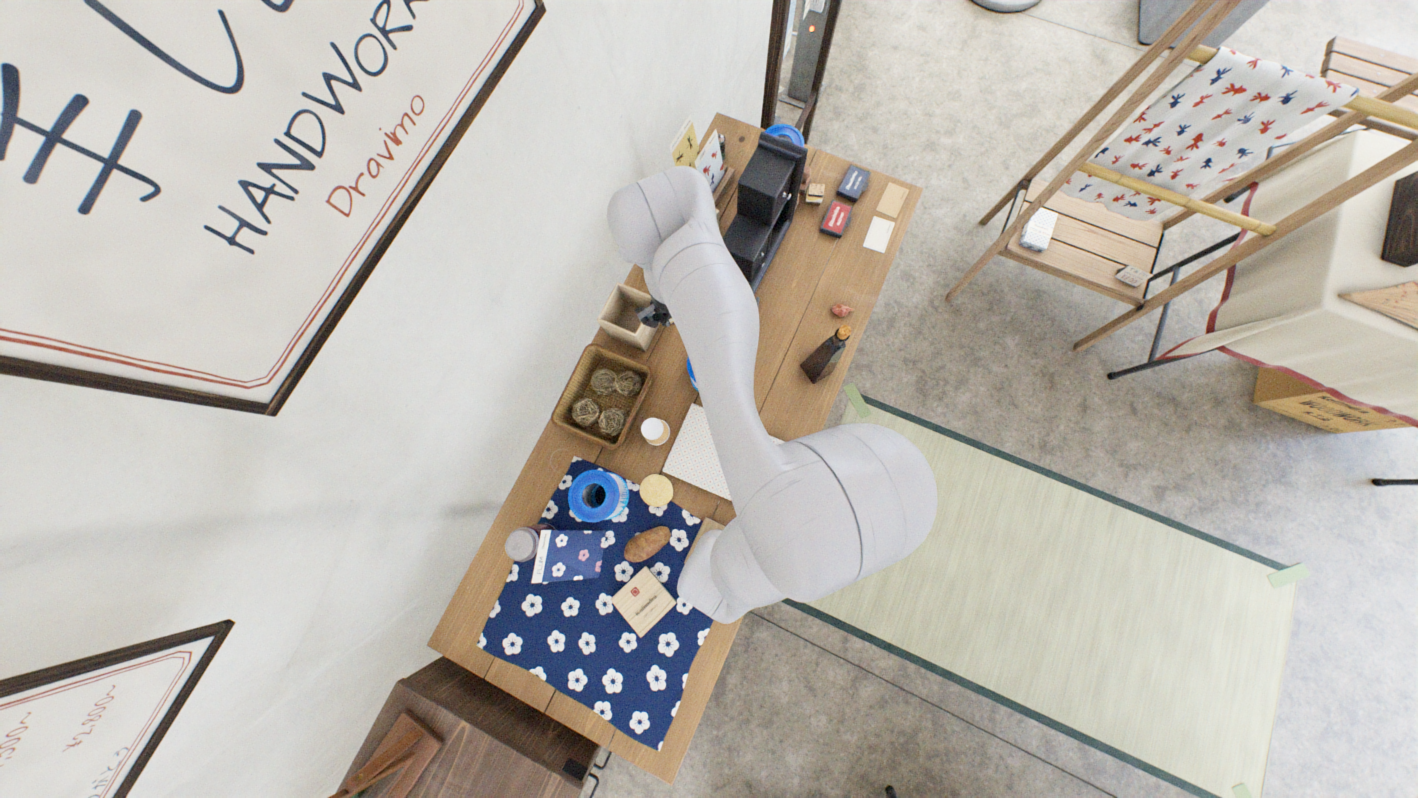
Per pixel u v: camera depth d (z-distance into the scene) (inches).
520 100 27.00
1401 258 40.37
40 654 17.14
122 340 13.24
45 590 16.49
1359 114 41.26
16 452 14.21
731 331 11.46
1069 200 60.85
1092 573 61.64
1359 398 46.73
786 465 9.09
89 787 17.59
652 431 35.97
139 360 13.77
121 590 18.88
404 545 35.86
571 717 33.90
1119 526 62.78
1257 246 46.38
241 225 14.71
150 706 18.49
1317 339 43.20
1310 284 41.96
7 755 14.74
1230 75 37.20
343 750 38.85
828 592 8.87
